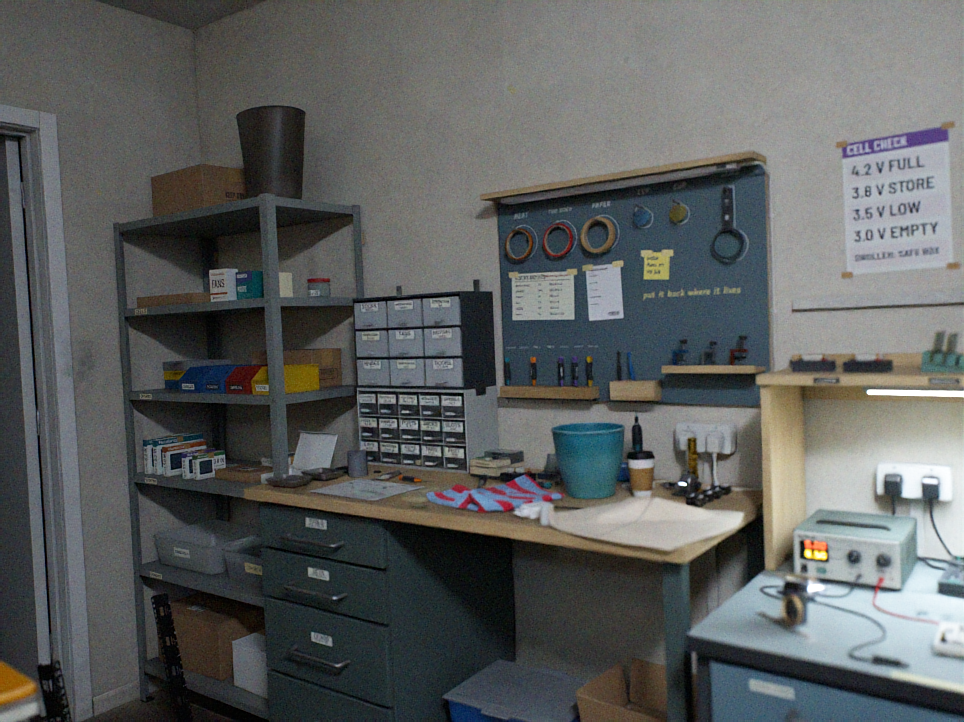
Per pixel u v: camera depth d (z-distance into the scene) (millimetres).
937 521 1810
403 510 1947
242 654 2765
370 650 2083
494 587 2411
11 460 2997
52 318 2829
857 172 1864
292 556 2244
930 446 1810
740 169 2004
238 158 3176
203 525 3207
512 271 2422
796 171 1944
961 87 1738
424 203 2632
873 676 1250
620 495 2008
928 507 1819
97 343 2967
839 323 1906
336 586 2145
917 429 1823
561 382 2311
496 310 2486
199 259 3306
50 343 2836
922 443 1819
